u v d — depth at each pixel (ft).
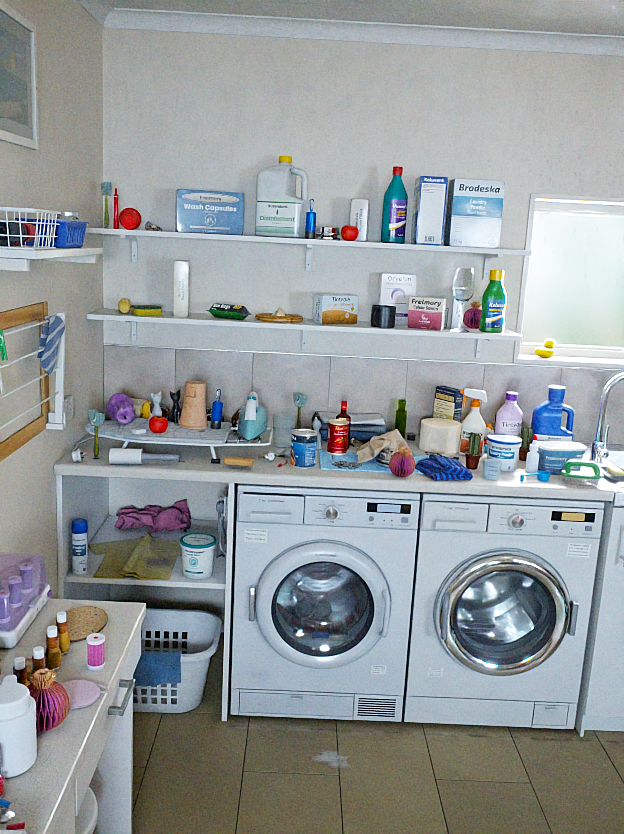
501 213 9.333
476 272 10.010
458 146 9.692
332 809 7.709
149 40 9.425
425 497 8.510
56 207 8.004
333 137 9.663
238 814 7.581
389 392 10.294
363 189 9.793
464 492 8.384
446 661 8.922
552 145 9.694
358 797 7.895
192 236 9.095
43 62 7.414
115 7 9.177
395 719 9.079
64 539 8.620
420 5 8.497
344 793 7.942
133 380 10.247
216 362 10.204
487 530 8.595
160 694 9.013
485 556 8.569
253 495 8.491
